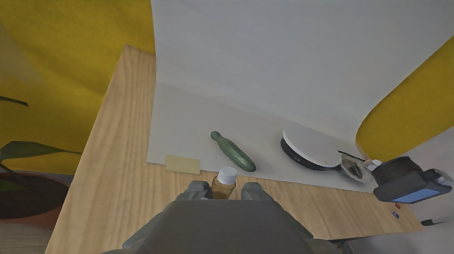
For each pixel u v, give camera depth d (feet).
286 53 1.358
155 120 0.901
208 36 1.169
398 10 1.214
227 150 0.937
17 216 1.654
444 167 2.781
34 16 1.029
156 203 0.668
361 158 2.089
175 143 0.874
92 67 1.309
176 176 0.777
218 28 1.151
